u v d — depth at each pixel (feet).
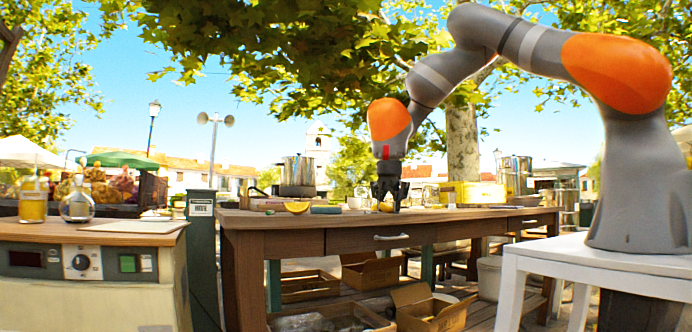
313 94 9.685
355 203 4.038
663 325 2.132
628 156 1.112
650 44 7.323
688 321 2.793
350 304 3.909
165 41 5.585
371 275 5.820
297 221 1.998
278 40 6.352
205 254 3.278
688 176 0.843
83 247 1.334
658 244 0.879
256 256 1.923
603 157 1.359
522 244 1.590
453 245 7.116
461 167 11.602
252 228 1.836
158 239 1.520
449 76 2.175
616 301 3.017
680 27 6.168
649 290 0.745
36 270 1.143
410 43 6.365
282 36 6.194
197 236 3.251
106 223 1.964
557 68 1.446
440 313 3.144
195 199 3.275
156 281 1.560
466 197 4.874
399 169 2.557
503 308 1.528
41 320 1.049
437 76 2.178
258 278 1.914
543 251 1.324
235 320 3.477
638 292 0.790
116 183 7.212
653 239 0.906
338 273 9.526
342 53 6.724
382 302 6.565
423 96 2.344
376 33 6.029
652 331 2.232
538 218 4.161
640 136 1.128
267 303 4.751
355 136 25.245
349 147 23.926
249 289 1.873
